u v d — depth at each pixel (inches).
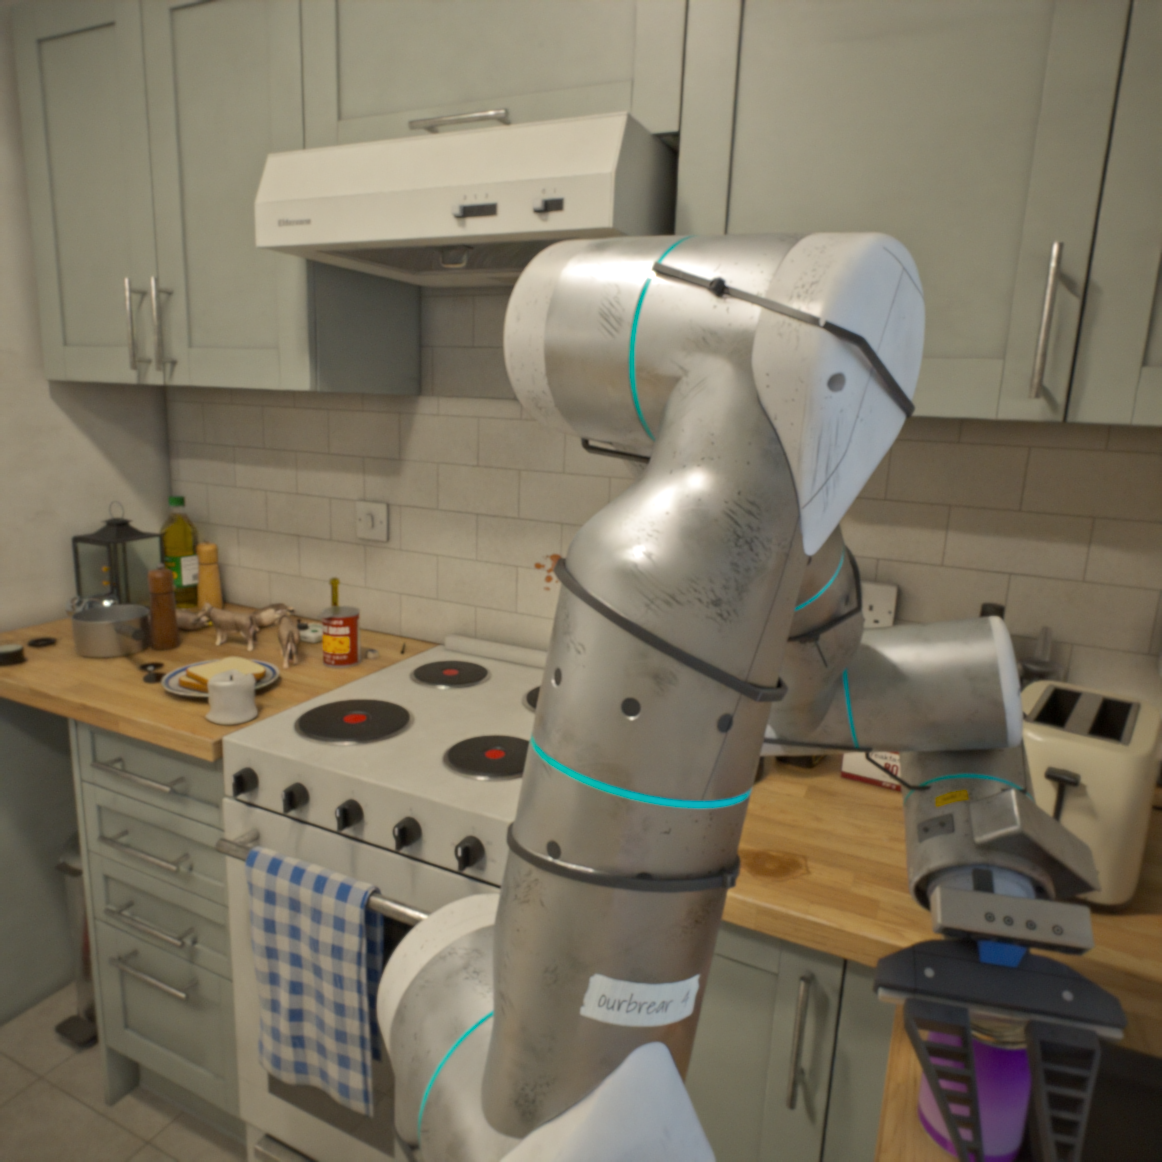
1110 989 31.53
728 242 13.54
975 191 38.04
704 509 12.75
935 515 52.53
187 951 57.81
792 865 39.15
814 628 20.96
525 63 46.44
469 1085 15.25
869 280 11.96
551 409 16.08
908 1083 26.72
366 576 73.99
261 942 47.22
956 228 38.63
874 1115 37.21
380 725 52.70
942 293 39.34
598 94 44.62
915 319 13.52
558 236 42.82
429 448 68.63
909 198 39.26
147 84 58.61
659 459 13.71
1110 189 35.59
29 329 69.12
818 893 37.01
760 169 41.96
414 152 44.94
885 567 54.40
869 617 54.01
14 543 70.20
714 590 12.51
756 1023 39.39
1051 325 37.38
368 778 46.11
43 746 73.88
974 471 51.12
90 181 63.24
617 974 13.32
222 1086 58.75
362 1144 51.18
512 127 42.53
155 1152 62.22
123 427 77.83
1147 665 48.87
